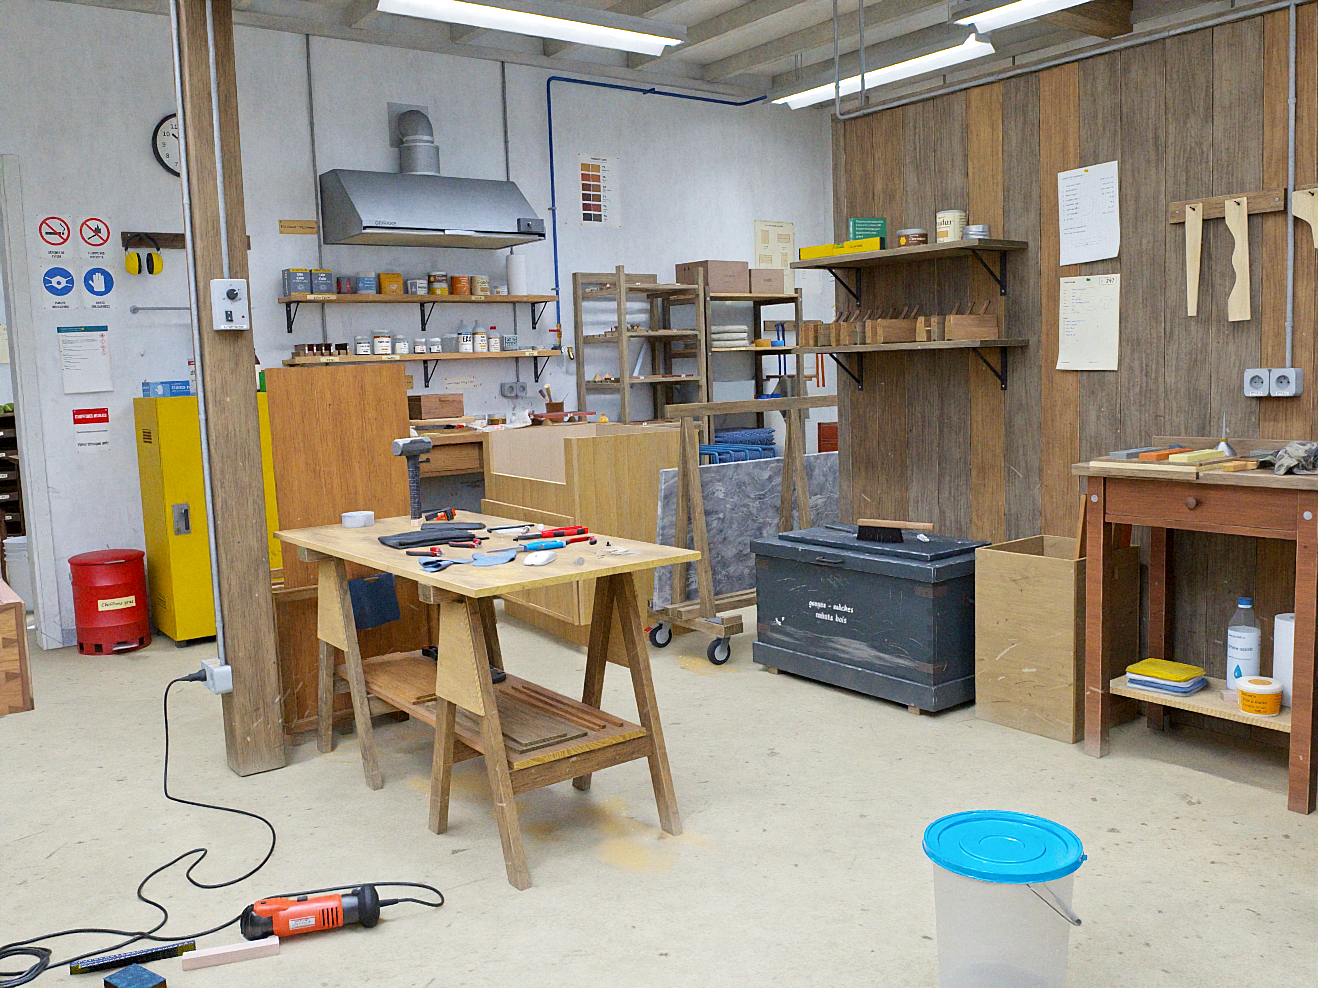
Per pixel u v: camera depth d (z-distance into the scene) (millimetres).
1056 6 4951
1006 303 3791
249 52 5322
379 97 5728
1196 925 2227
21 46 4743
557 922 2354
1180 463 2866
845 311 4382
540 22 5052
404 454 3323
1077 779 3028
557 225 6416
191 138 3071
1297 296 3038
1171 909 2297
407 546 2959
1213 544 3296
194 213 3097
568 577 2515
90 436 5018
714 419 7211
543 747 2651
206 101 3084
